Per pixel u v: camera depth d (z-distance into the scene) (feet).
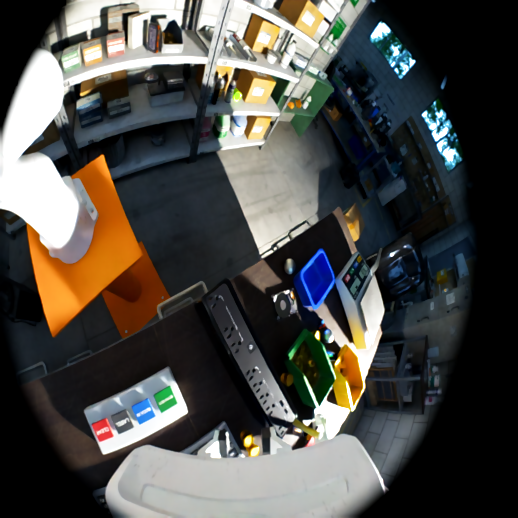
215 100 4.183
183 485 0.231
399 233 12.364
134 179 4.490
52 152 2.216
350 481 0.169
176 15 2.692
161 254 4.225
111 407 0.840
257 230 5.581
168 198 4.742
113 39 1.764
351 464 0.206
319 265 2.021
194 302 1.424
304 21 2.920
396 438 2.837
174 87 3.443
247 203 5.755
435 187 8.500
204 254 4.675
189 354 1.278
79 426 0.710
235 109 4.548
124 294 2.677
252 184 6.105
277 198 6.384
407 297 6.612
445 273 5.615
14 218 2.173
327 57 5.522
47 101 0.395
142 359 1.125
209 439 1.063
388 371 4.414
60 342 2.529
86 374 0.892
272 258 1.861
